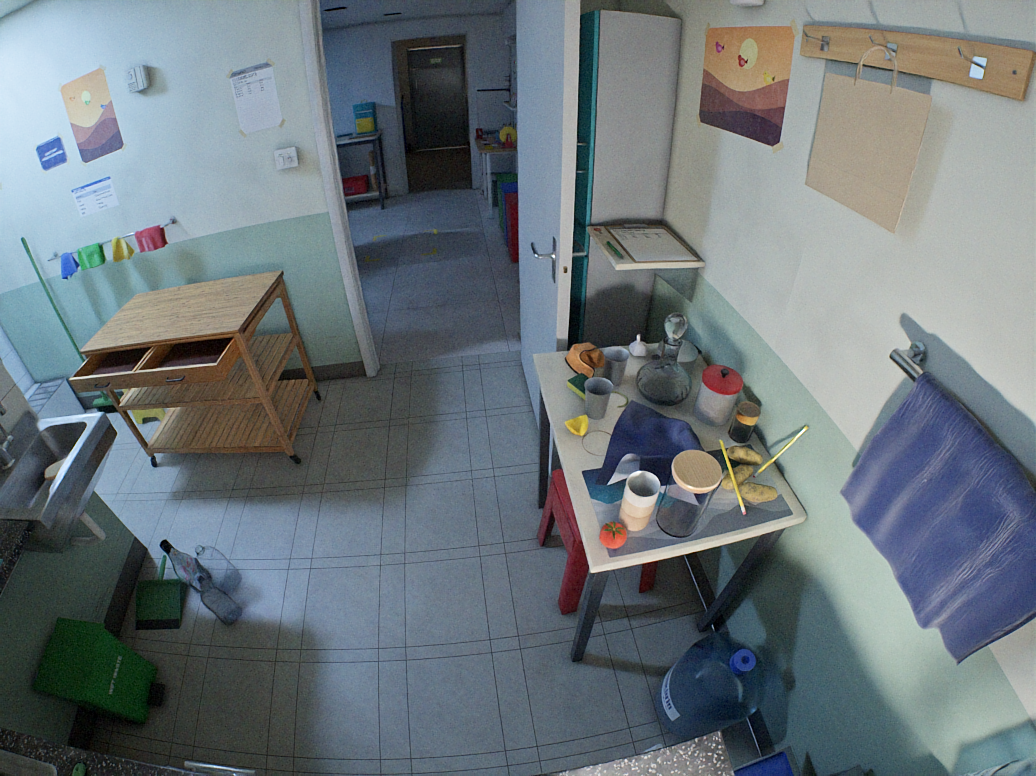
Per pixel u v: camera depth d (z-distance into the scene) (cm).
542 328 183.0
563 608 150.3
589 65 126.2
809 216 85.5
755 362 115.5
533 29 129.3
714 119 113.6
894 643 64.8
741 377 115.8
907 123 50.6
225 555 164.6
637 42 119.1
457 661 138.9
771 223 99.5
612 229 153.9
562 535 146.2
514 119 496.5
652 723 120.3
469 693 130.0
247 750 105.4
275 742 109.5
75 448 97.0
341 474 203.4
